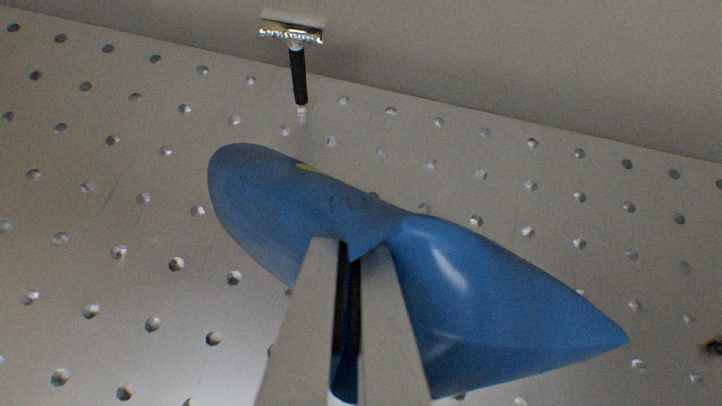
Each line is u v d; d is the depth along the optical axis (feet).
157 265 1.159
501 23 1.455
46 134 1.284
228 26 1.710
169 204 1.231
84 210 1.202
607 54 1.492
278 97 1.411
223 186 0.603
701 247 1.330
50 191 1.215
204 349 1.086
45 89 1.345
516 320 0.351
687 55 1.435
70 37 1.433
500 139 1.424
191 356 1.077
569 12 1.368
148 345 1.078
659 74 1.530
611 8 1.328
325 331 0.248
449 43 1.578
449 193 1.326
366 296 0.281
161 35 1.834
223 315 1.123
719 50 1.394
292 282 0.522
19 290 1.102
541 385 1.124
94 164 1.259
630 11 1.325
